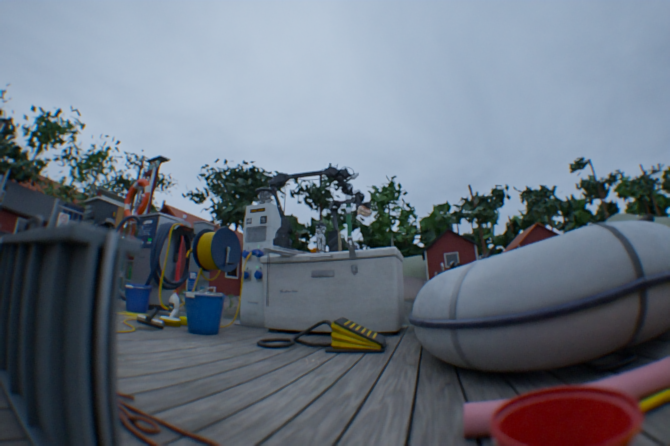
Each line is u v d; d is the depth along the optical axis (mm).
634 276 347
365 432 388
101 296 208
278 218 2420
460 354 586
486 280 583
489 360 518
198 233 2451
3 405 158
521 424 207
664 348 321
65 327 190
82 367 165
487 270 610
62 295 204
